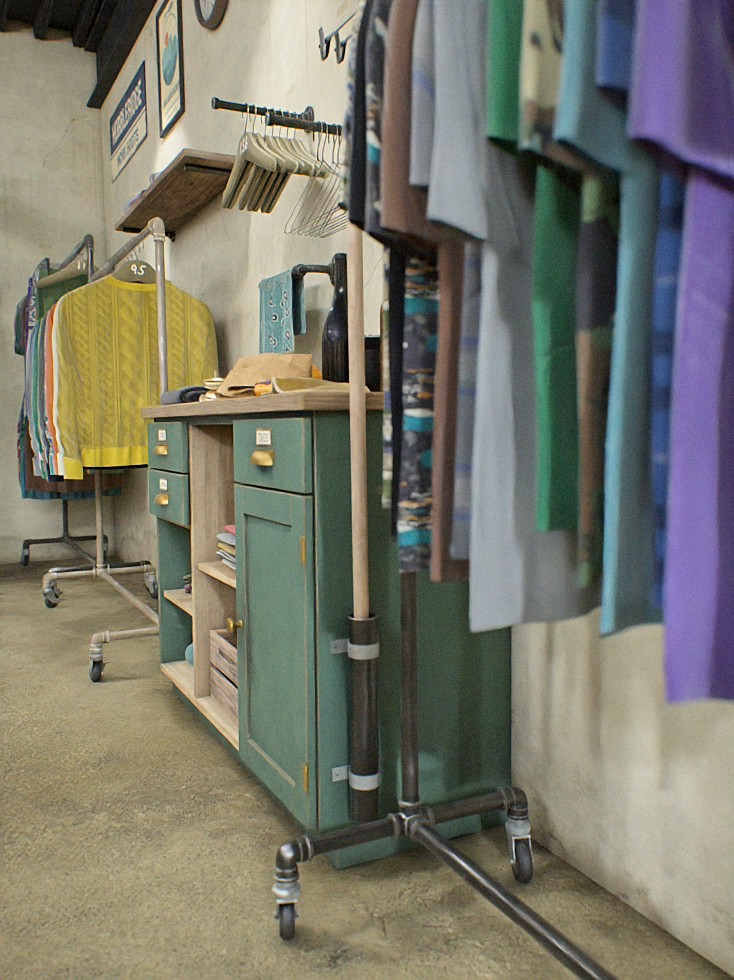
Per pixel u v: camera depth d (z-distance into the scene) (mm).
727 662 568
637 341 624
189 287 3489
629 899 1371
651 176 620
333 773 1458
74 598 3858
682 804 1264
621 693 1365
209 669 2141
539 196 710
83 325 2776
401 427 930
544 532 744
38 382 3080
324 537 1427
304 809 1458
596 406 675
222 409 1747
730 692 569
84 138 4935
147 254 4110
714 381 556
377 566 1476
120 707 2348
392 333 920
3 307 4794
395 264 916
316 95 2309
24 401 4547
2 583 4255
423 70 769
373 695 1422
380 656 1490
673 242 581
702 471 556
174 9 3467
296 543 1444
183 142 3472
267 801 1751
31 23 4774
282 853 1254
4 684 2575
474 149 733
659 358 586
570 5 583
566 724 1488
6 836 1621
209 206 3201
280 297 2344
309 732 1441
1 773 1914
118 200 4645
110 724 2215
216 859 1521
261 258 2735
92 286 2789
